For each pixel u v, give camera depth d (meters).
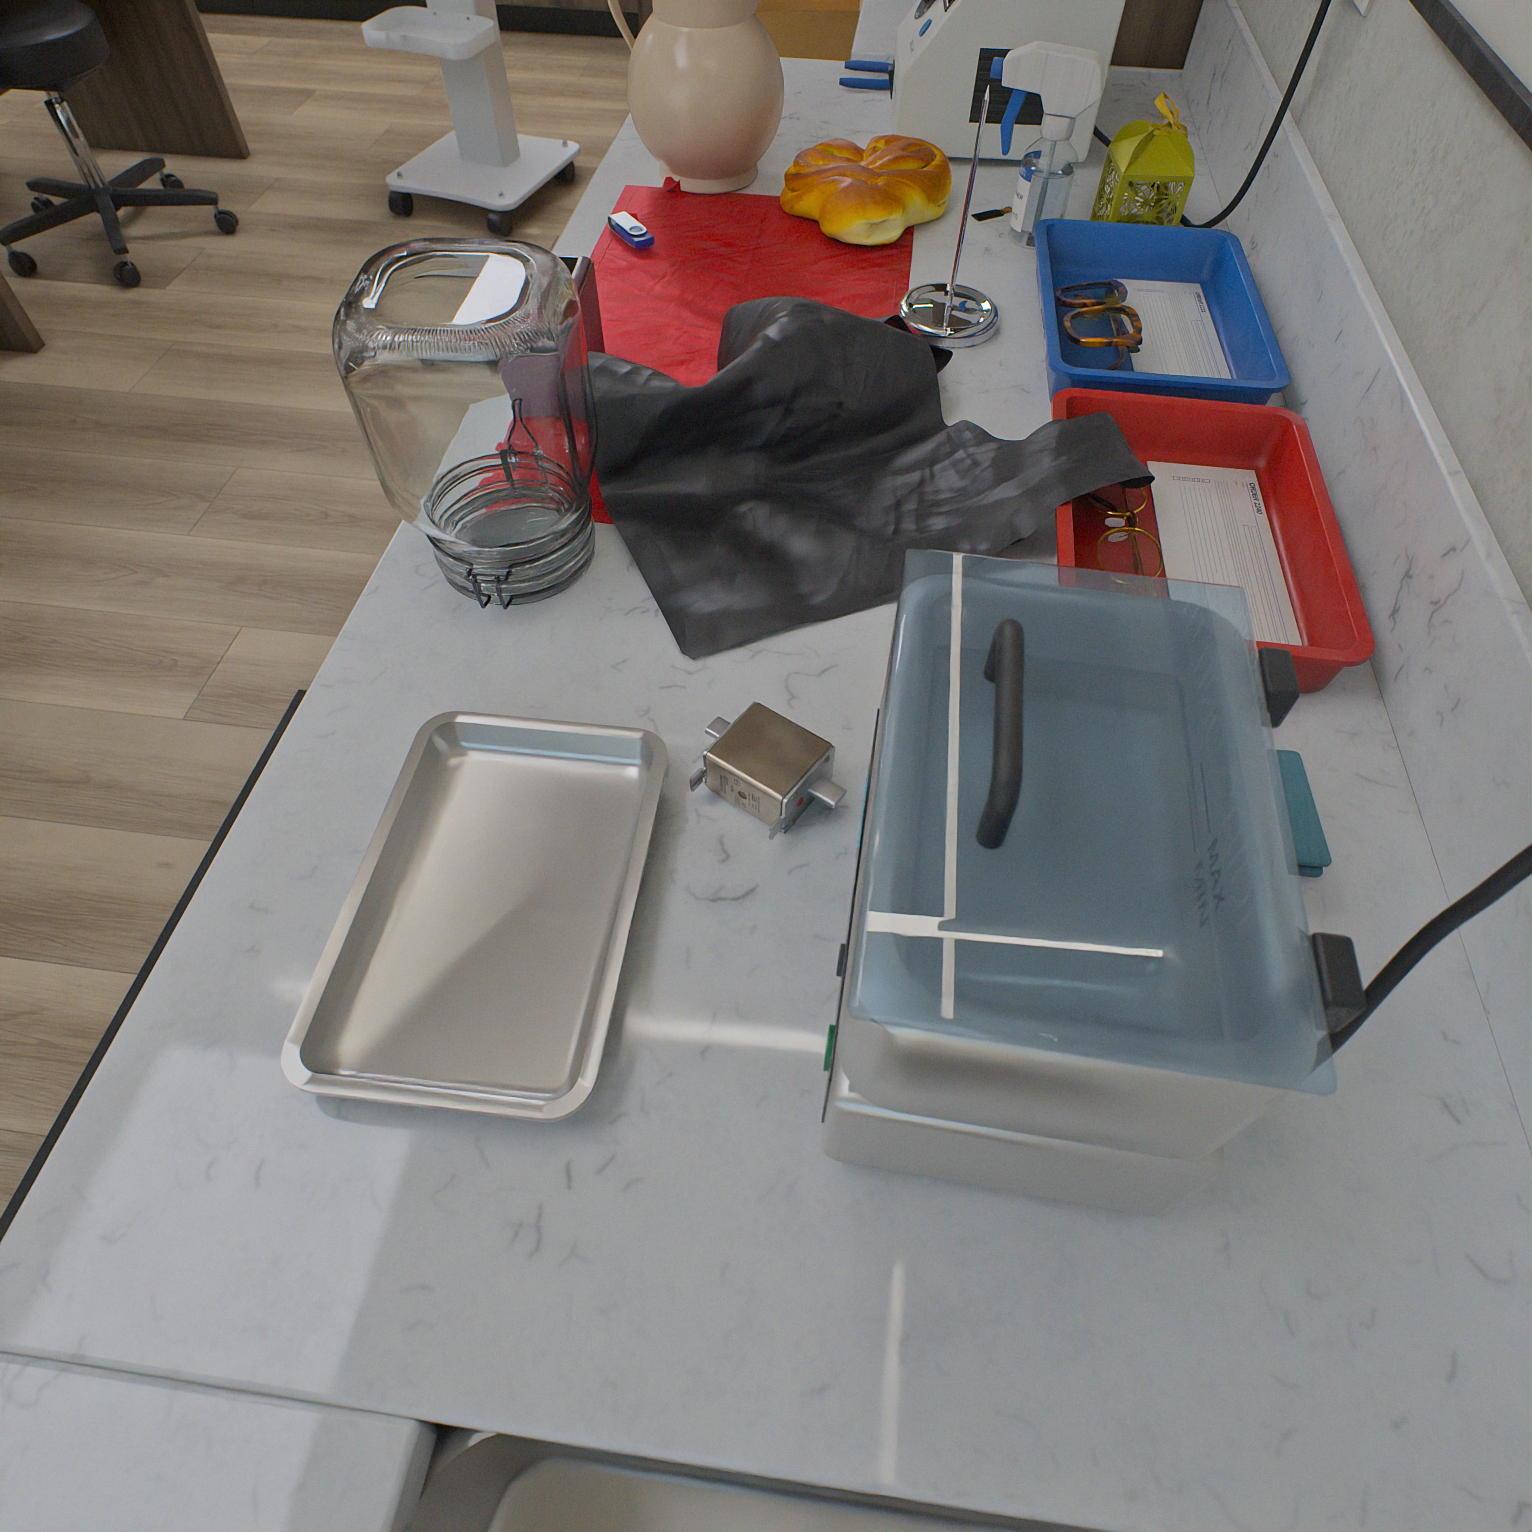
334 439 2.180
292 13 3.816
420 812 0.491
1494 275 0.508
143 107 2.960
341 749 0.521
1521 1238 0.383
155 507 2.031
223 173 2.984
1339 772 0.520
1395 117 0.630
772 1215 0.384
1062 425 0.630
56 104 2.447
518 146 2.864
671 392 0.605
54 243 2.704
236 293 2.556
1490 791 0.451
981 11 0.867
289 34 3.713
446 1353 0.355
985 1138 0.336
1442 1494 0.334
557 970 0.444
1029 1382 0.352
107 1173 0.390
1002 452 0.636
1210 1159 0.328
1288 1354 0.358
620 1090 0.413
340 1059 0.418
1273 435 0.659
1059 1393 0.350
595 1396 0.348
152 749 1.650
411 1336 0.358
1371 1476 0.337
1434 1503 0.332
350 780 0.508
